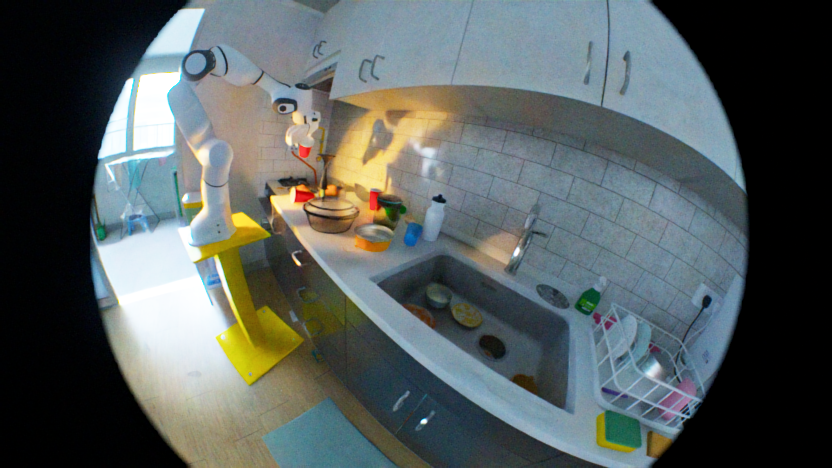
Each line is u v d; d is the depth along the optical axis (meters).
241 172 1.056
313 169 1.488
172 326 0.594
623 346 0.282
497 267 0.714
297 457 0.415
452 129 0.802
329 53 0.800
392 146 1.039
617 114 0.244
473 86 0.424
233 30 0.500
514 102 0.461
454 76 0.438
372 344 0.459
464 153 0.793
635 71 0.175
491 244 0.795
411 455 0.568
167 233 1.223
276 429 0.491
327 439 0.546
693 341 0.241
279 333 0.976
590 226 0.541
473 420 0.292
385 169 1.103
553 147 0.572
